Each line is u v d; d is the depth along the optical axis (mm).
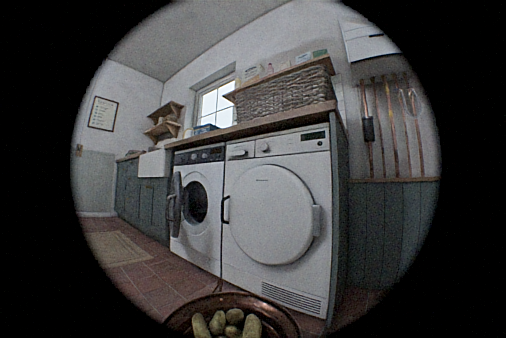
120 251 1103
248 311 523
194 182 1203
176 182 913
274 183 716
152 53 2271
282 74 1218
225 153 1002
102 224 1759
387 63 810
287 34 1496
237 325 495
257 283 757
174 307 625
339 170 620
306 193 645
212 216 987
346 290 772
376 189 813
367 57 804
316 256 620
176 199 861
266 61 1610
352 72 943
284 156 754
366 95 1056
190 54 2370
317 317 591
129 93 2542
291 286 659
